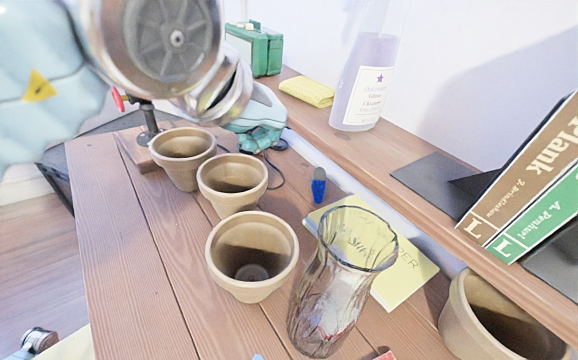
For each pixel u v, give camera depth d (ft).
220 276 0.880
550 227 0.592
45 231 3.967
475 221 0.721
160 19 0.330
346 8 1.404
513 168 0.610
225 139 2.153
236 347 1.003
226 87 0.549
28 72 0.282
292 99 1.397
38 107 0.302
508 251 0.680
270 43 1.482
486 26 0.952
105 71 0.327
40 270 3.503
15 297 3.211
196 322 1.054
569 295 0.633
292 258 0.977
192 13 0.359
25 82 0.281
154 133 1.782
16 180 4.147
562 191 0.555
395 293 1.174
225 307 1.113
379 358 1.009
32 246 3.754
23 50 0.269
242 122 0.678
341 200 1.620
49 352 1.678
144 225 1.390
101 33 0.294
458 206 0.848
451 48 1.066
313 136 1.140
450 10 1.026
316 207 1.657
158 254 1.269
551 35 0.829
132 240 1.311
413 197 0.867
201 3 0.355
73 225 4.109
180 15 0.344
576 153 0.516
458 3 0.998
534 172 0.580
